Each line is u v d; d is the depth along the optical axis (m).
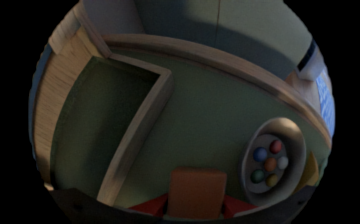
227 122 0.131
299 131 0.086
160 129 0.135
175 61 0.159
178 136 0.132
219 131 0.130
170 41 0.148
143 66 0.122
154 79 0.136
